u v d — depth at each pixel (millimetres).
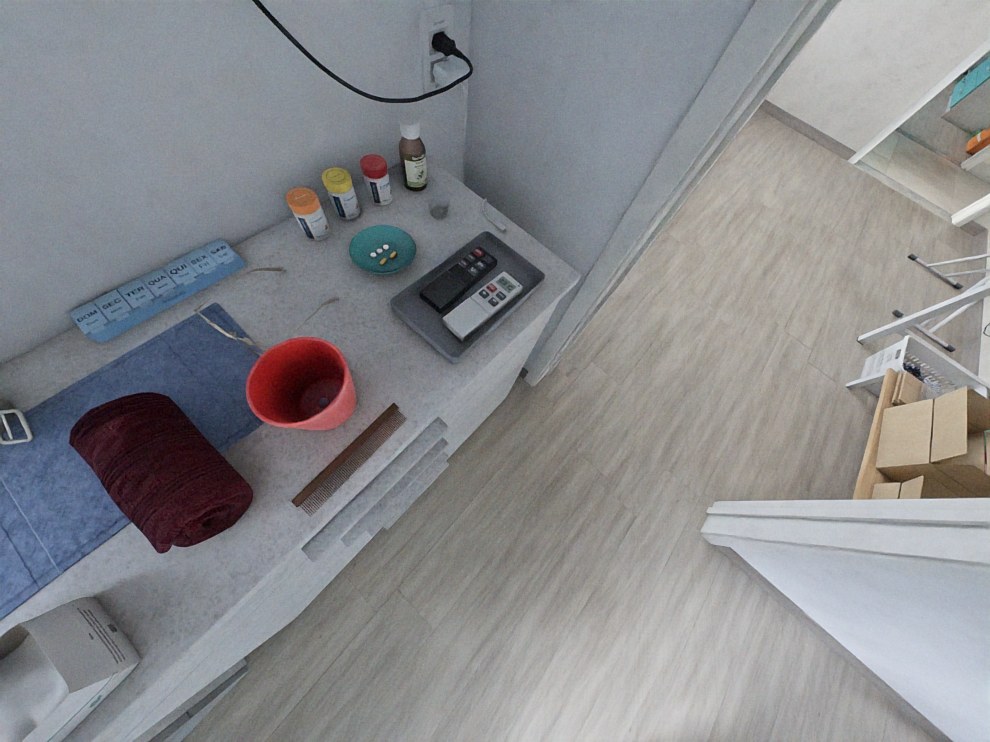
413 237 578
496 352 506
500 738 938
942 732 1038
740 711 1047
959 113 3383
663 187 531
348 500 403
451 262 558
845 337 1835
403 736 910
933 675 887
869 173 2690
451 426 714
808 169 2562
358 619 1004
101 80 319
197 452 339
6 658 282
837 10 2283
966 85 3457
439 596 1058
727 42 386
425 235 584
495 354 505
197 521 317
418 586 1061
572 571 1145
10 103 289
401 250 555
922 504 729
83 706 271
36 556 327
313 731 888
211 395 416
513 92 608
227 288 484
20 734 266
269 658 936
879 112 2450
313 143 513
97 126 336
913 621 805
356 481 402
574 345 1541
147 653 312
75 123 324
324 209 575
